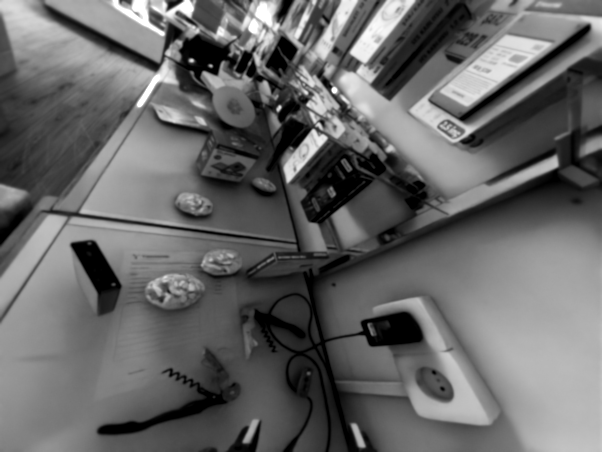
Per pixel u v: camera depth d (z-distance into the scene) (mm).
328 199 347
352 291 404
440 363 237
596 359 187
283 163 792
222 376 250
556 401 197
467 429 237
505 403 221
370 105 505
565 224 222
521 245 243
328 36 447
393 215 380
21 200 722
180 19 1503
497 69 199
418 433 270
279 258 317
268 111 1100
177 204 379
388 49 291
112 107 1727
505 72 193
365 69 345
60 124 1361
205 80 799
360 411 333
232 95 666
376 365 333
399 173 364
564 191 228
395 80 330
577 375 192
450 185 319
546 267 224
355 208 454
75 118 1455
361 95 541
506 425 216
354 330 379
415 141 385
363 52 308
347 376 366
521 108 206
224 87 642
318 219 389
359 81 563
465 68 225
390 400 304
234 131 673
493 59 204
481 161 296
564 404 194
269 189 580
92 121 1521
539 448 198
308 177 390
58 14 2133
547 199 236
